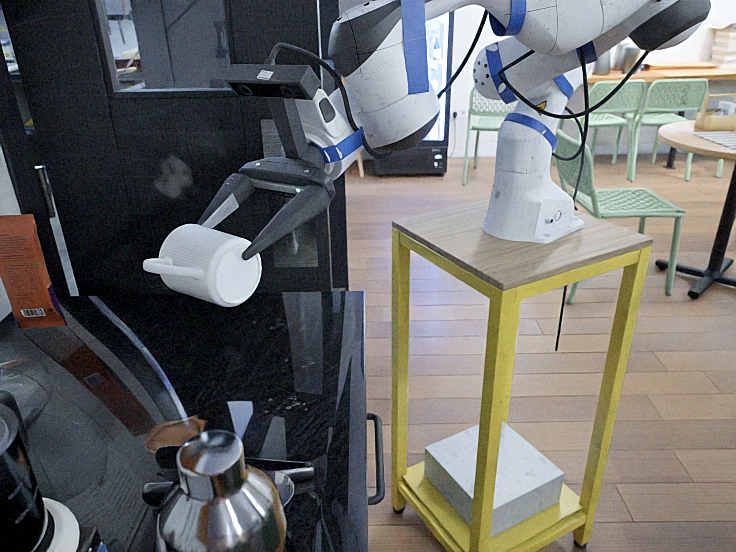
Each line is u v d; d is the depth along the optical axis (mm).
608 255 1162
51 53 1030
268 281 1222
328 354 877
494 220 1238
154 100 1063
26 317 943
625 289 1268
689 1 766
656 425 2056
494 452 1226
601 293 2944
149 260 645
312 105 727
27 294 918
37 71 1043
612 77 4555
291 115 716
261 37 1015
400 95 726
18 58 1034
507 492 1468
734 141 2605
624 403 2166
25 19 1006
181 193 1139
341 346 896
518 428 2052
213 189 1135
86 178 1128
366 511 612
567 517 1528
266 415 753
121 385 817
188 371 844
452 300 2905
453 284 3063
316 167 720
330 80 2034
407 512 1731
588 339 2562
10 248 882
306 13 998
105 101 1064
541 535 1489
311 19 1002
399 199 4330
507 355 1125
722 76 4558
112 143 1098
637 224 3784
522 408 2149
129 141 1096
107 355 886
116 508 622
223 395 792
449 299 2915
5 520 450
